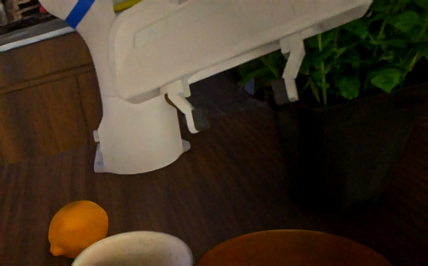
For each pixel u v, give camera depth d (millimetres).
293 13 332
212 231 590
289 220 565
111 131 811
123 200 737
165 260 481
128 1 2368
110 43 414
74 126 2337
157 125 787
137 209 697
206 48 370
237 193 658
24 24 2857
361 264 376
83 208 593
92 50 756
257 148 774
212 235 582
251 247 428
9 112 2325
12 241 715
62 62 2181
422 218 502
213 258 423
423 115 2392
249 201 630
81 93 2248
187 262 438
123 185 787
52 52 2161
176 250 466
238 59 384
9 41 2216
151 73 400
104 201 752
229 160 762
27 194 868
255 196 638
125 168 821
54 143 2392
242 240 423
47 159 1017
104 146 835
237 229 579
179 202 681
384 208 536
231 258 433
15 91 2269
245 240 424
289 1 332
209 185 703
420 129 680
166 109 796
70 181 868
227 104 3395
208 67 376
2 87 2269
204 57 372
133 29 404
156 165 805
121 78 416
